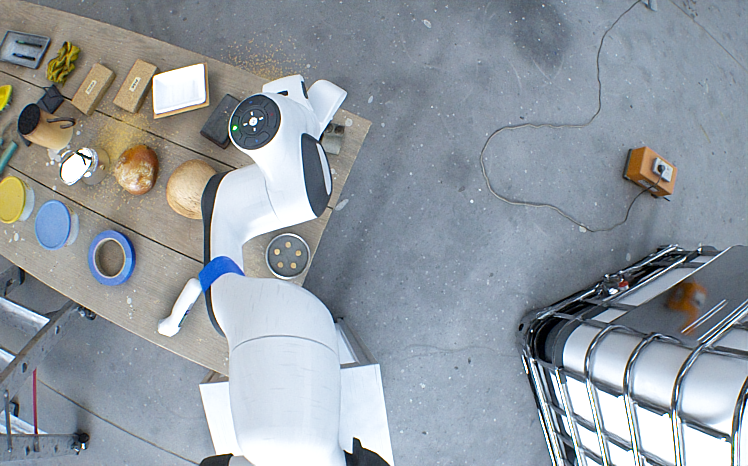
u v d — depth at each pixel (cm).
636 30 211.5
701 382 93.5
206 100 80.7
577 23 201.0
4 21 66.7
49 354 138.8
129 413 148.5
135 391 149.8
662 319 124.7
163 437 152.0
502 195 188.5
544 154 193.9
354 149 91.8
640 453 119.1
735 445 75.1
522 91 191.9
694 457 95.4
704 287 132.6
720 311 110.6
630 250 205.5
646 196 208.8
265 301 41.1
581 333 154.2
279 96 52.7
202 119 83.8
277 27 165.5
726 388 86.6
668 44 217.9
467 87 185.4
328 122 76.5
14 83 69.8
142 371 151.0
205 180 75.3
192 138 83.3
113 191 78.8
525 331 180.6
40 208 68.6
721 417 85.8
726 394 86.0
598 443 148.4
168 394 153.6
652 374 111.6
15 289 134.4
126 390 148.7
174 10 153.6
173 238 82.4
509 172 189.5
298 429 34.1
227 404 90.2
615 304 159.8
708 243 221.3
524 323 184.6
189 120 83.1
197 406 156.6
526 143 191.8
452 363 182.5
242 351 38.0
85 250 77.0
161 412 152.4
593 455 152.5
